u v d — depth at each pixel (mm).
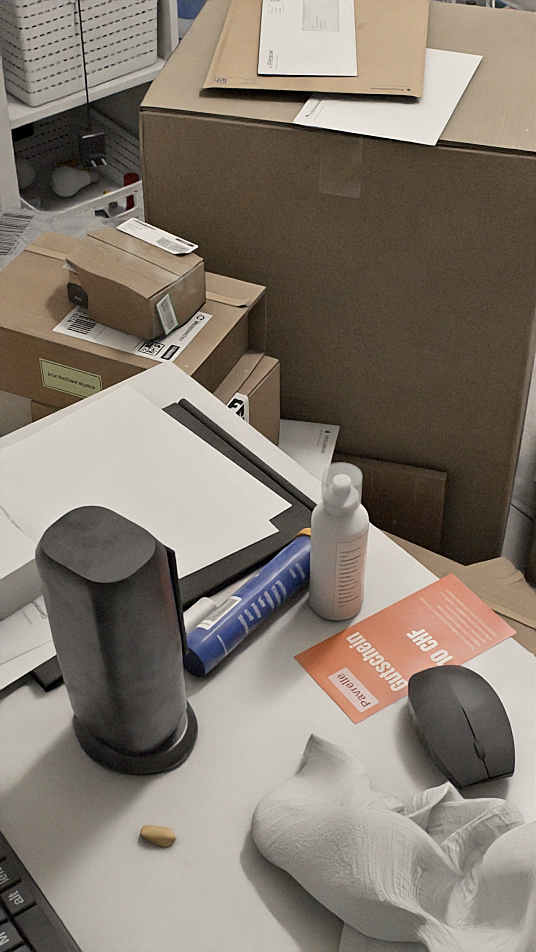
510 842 862
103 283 1570
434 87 1651
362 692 1006
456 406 1802
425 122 1588
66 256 1715
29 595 1051
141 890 889
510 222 1612
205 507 1133
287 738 976
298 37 1722
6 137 2405
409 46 1711
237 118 1614
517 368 1741
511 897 851
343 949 852
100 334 1597
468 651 1034
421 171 1597
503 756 940
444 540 1956
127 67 2508
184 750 958
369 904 828
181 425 1209
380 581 1087
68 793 942
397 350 1767
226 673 1019
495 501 1888
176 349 1575
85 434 1199
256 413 1708
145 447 1187
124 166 2821
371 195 1633
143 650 867
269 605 1040
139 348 1577
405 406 1822
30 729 982
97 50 2443
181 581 1073
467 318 1711
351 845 845
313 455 1798
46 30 2350
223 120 1618
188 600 1059
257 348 1724
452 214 1623
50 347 1597
